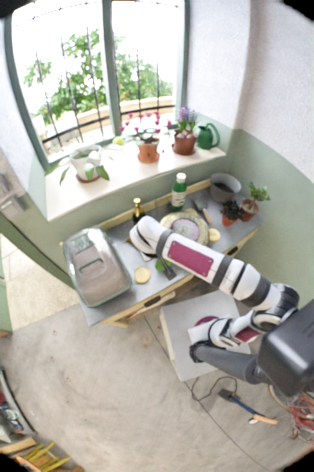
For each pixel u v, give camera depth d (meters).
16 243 0.544
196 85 0.711
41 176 0.688
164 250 0.288
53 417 0.652
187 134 0.784
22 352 1.006
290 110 0.411
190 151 0.809
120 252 0.728
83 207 0.651
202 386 0.952
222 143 0.829
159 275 0.670
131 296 0.623
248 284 0.202
